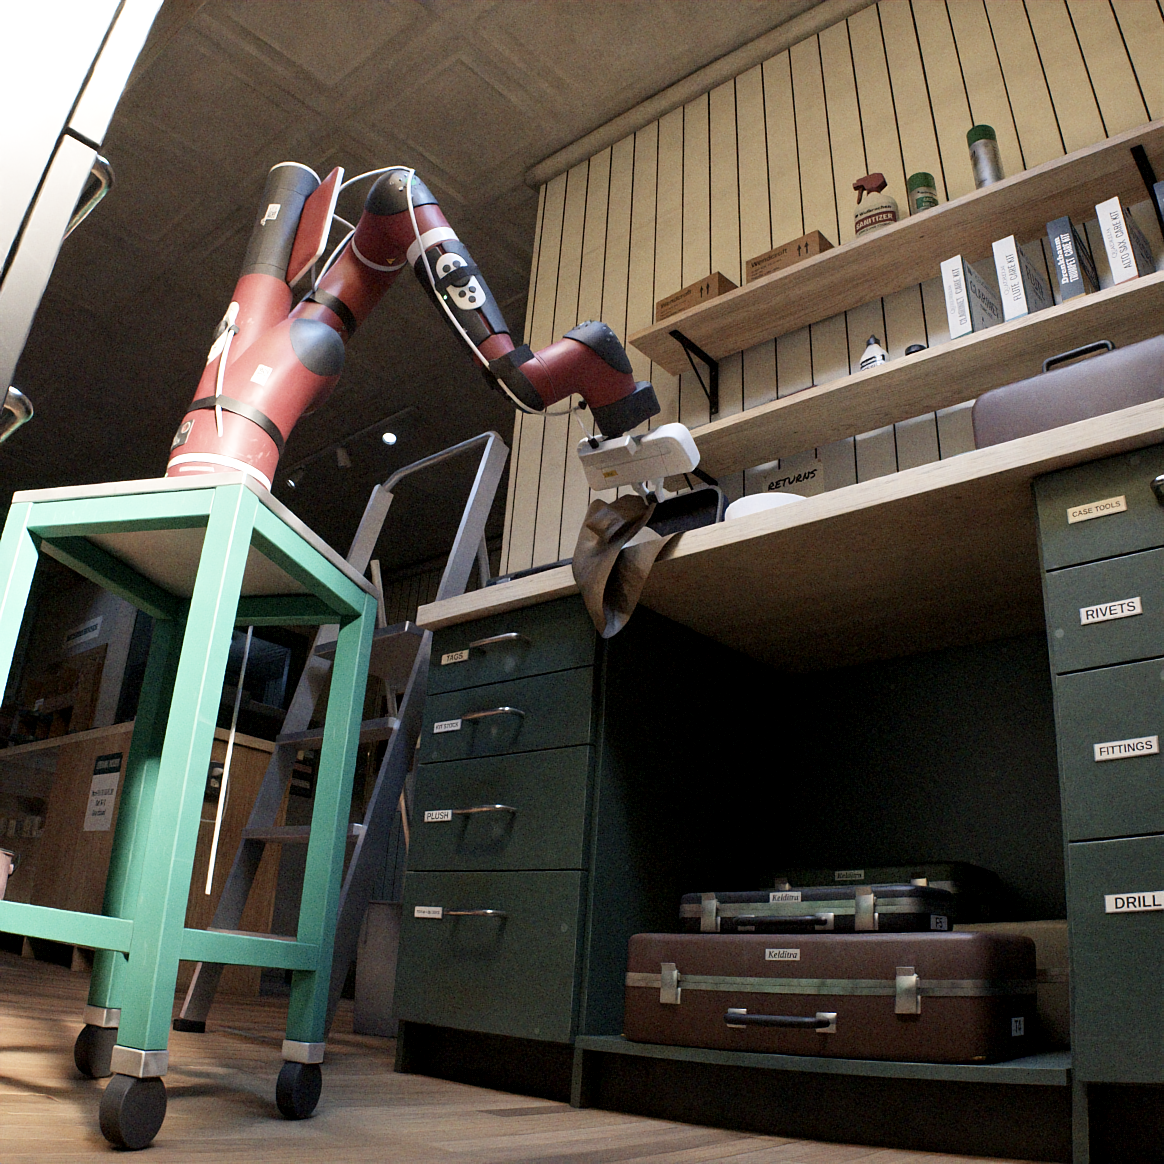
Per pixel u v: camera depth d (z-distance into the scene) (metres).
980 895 1.498
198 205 3.689
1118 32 2.041
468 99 3.166
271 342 1.306
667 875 1.656
